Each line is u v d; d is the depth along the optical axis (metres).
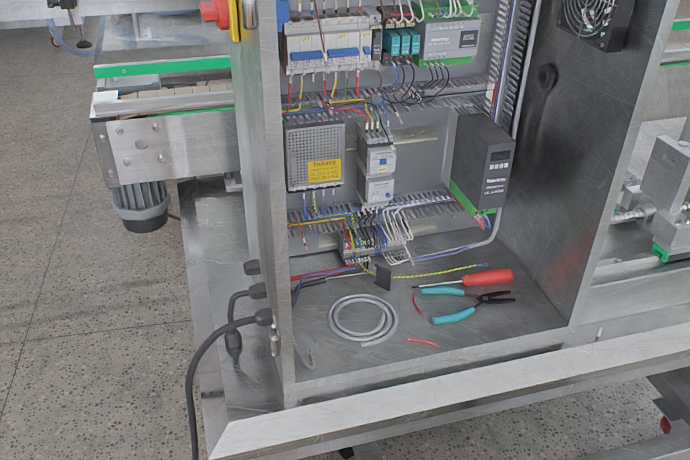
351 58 0.902
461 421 1.493
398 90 1.019
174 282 1.907
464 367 0.949
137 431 1.459
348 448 1.332
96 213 2.216
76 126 2.794
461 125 1.035
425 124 1.079
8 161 2.522
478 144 0.985
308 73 0.912
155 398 1.539
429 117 1.073
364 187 1.046
